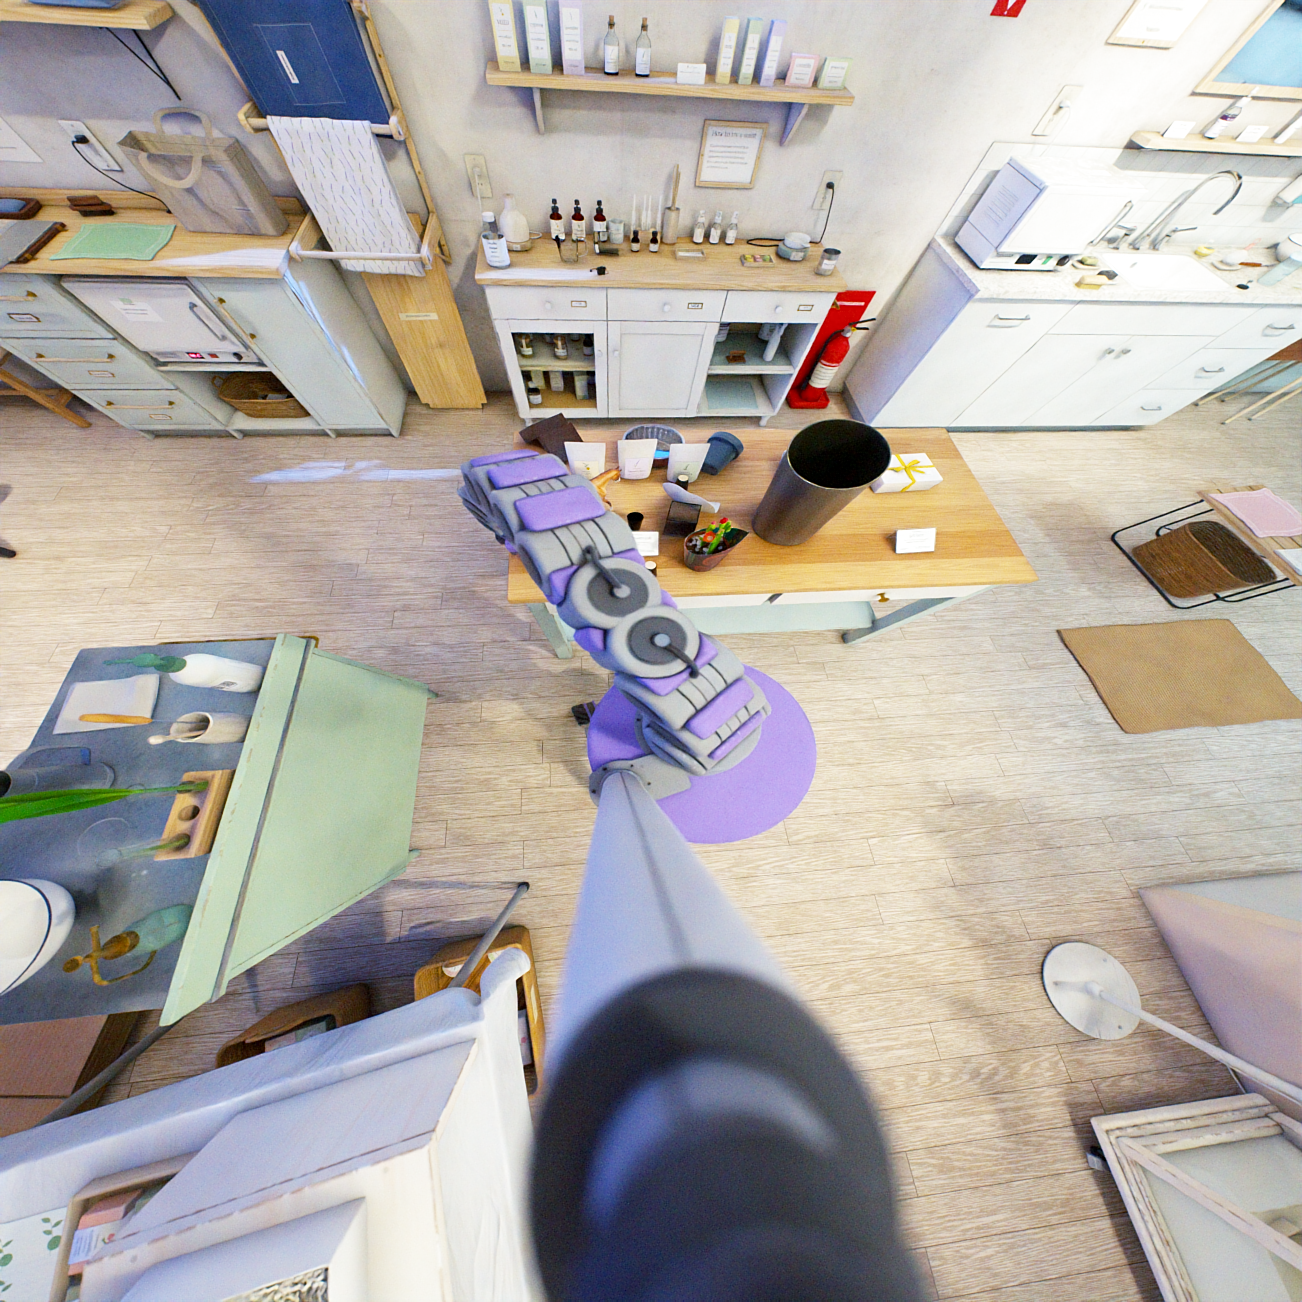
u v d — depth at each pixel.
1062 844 1.491
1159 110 1.465
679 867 0.127
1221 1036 1.259
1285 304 1.767
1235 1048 1.231
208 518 1.926
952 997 1.279
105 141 1.373
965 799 1.542
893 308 2.070
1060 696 1.748
